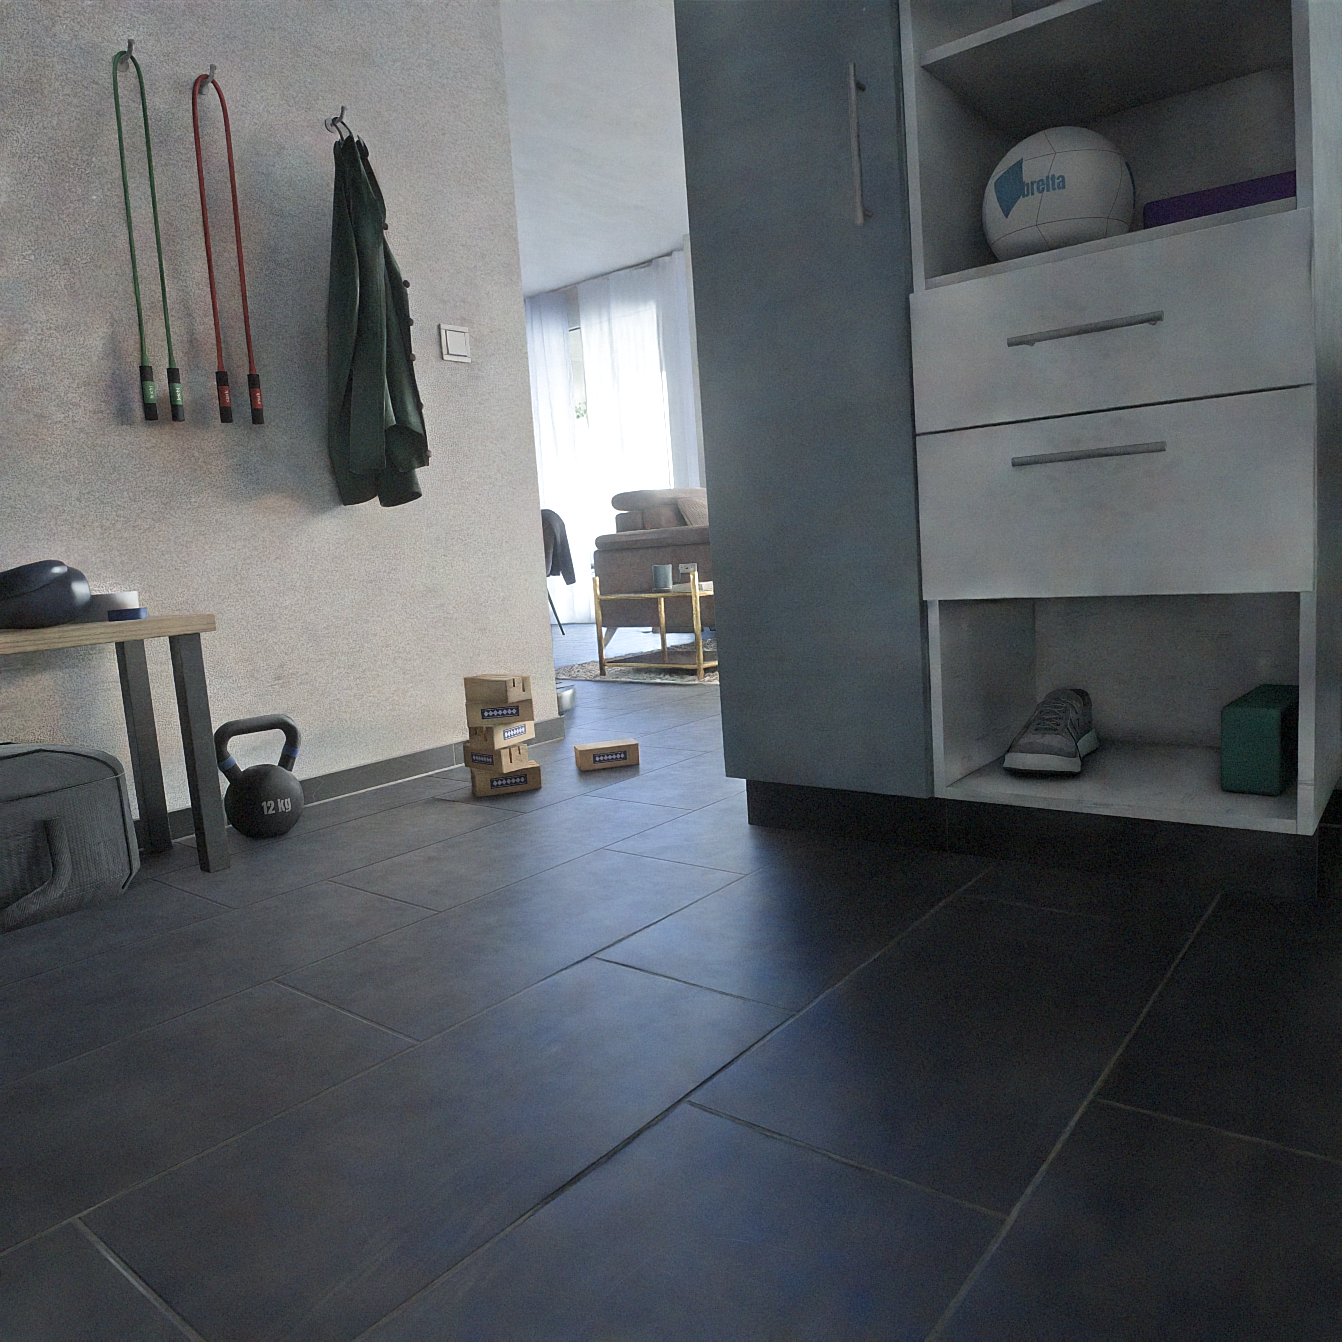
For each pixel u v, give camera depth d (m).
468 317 2.509
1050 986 1.080
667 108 4.254
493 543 2.594
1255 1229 0.681
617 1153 0.835
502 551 2.618
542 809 2.017
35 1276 0.718
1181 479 1.221
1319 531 1.174
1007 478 1.358
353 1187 0.810
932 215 1.425
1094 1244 0.682
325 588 2.218
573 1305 0.664
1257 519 1.175
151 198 1.895
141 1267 0.724
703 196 1.597
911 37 1.367
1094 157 1.349
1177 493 1.227
